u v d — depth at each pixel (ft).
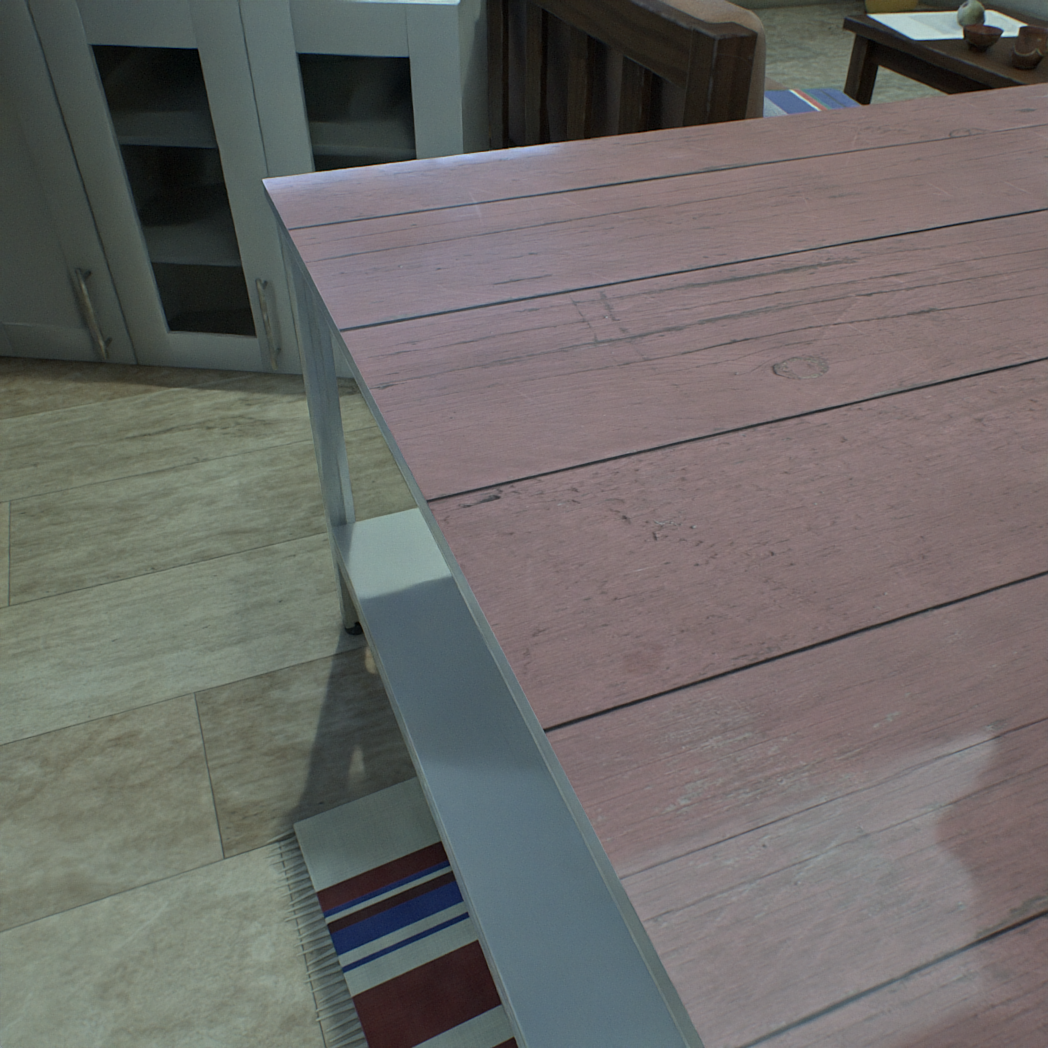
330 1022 3.616
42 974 3.738
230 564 5.545
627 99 5.499
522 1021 2.892
